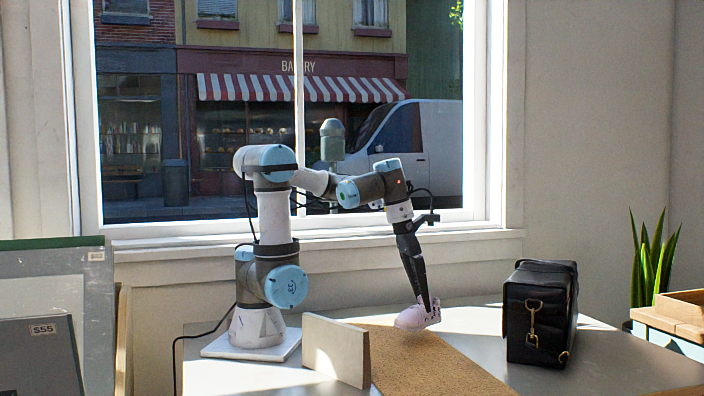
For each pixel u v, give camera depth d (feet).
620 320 6.234
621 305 6.223
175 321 4.863
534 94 5.715
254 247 3.669
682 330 4.029
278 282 3.579
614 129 6.027
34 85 4.371
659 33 6.104
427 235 5.382
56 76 4.410
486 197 5.963
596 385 3.366
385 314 4.880
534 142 5.756
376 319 4.739
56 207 4.478
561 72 5.787
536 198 5.811
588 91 5.898
